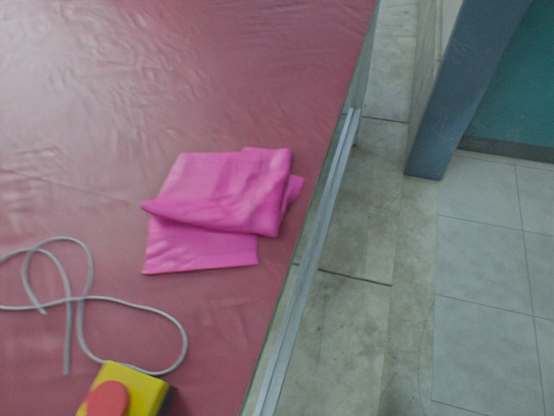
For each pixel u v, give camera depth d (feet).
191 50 2.561
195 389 1.309
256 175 1.834
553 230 4.284
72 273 1.605
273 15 2.774
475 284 3.963
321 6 2.813
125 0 3.063
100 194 1.855
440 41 4.282
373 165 5.014
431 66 4.225
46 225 1.763
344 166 4.082
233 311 1.467
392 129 5.391
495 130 4.622
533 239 4.232
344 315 3.857
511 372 3.447
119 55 2.581
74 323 1.474
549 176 4.738
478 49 3.237
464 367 3.496
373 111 5.635
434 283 3.995
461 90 3.618
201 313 1.469
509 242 4.227
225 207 1.703
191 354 1.380
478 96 3.621
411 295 3.934
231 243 1.637
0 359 1.407
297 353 3.665
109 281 1.573
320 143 1.970
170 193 1.822
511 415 3.249
